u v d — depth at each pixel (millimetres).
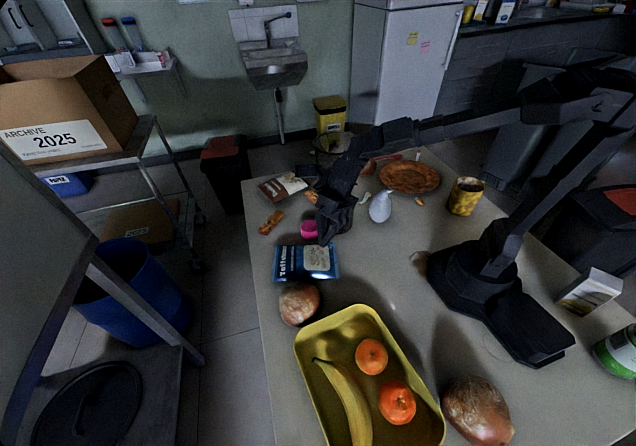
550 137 1644
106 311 971
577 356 512
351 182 496
